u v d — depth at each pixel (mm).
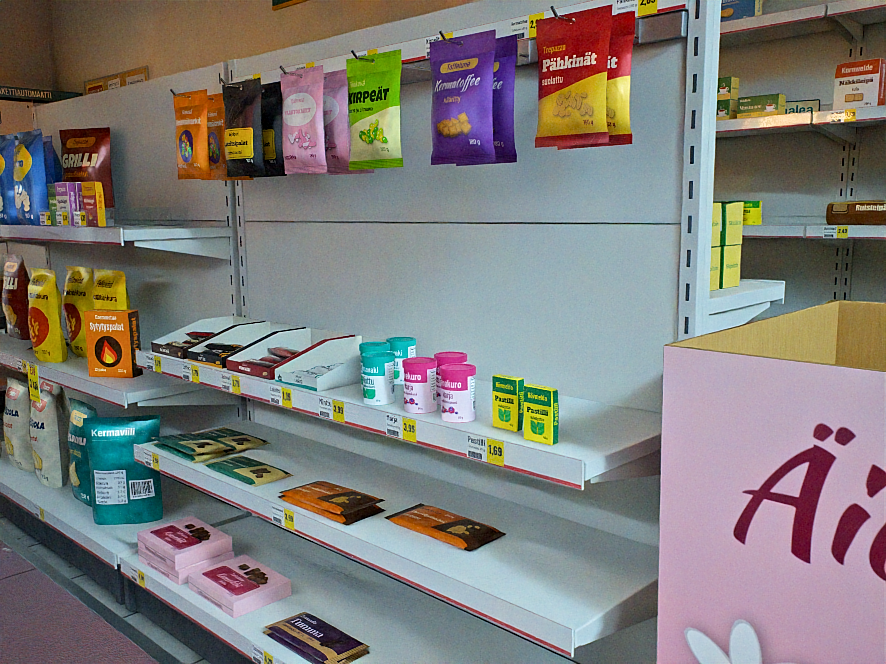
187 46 5650
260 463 1731
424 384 1293
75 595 2046
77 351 2395
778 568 905
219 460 1772
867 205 2448
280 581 1715
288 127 1561
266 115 1700
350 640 1500
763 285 1422
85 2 6638
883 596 833
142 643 1815
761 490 907
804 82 2831
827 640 877
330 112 1555
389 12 4241
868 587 842
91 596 2039
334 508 1428
